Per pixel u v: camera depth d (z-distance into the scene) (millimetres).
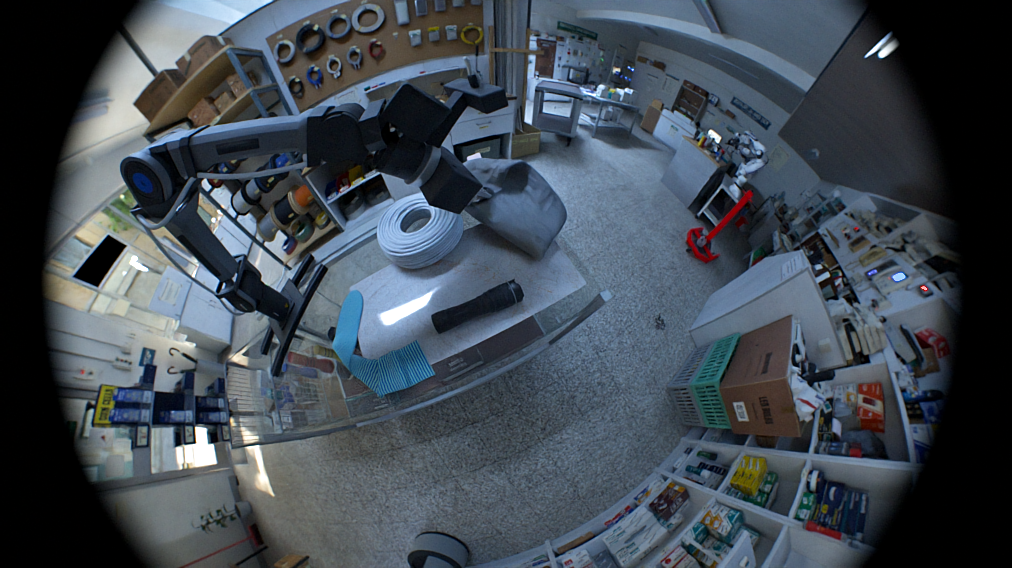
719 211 1580
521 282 358
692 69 1678
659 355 1157
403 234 336
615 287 1406
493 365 749
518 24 854
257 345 425
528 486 796
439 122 179
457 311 301
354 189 1634
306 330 579
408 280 358
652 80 3001
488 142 1641
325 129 106
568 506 693
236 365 358
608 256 1528
